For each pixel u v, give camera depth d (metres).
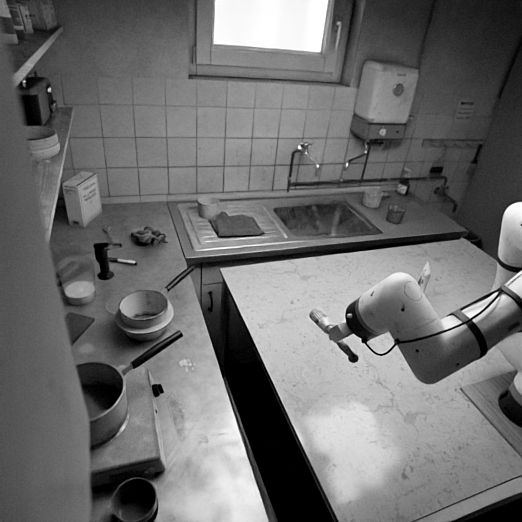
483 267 1.997
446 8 2.162
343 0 2.061
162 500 0.913
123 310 1.338
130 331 1.266
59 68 1.730
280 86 2.100
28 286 0.245
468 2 2.186
